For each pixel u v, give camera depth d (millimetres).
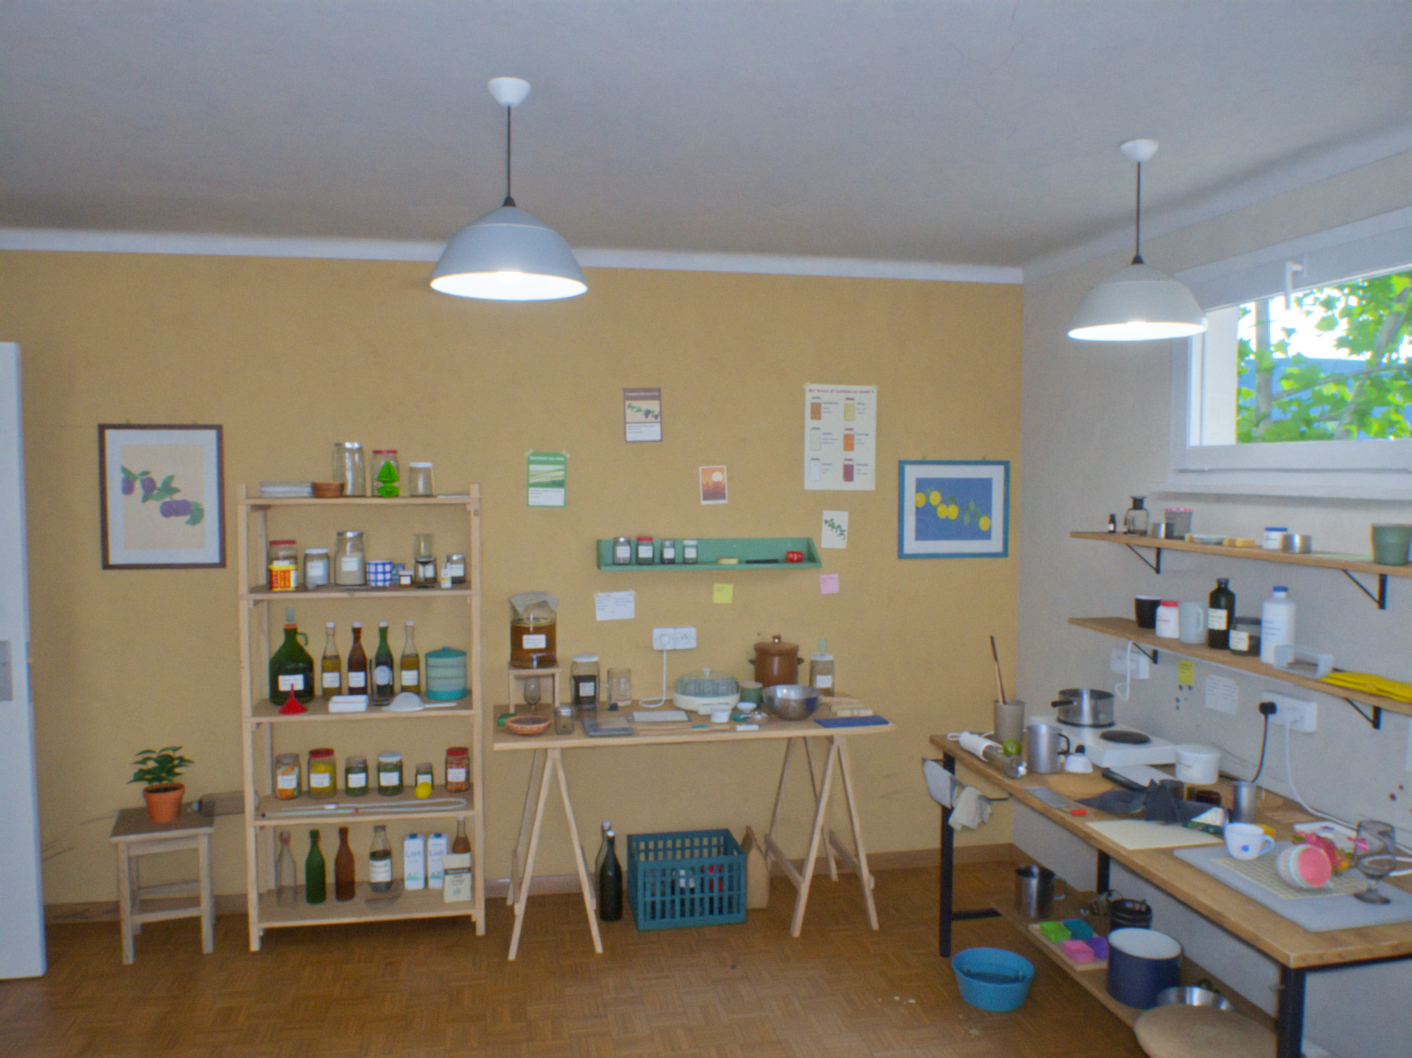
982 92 2340
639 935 3770
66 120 2505
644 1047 3027
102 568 3759
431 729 4030
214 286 3791
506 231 2201
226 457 3834
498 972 3481
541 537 4066
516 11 1930
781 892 4161
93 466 3750
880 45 2084
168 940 3684
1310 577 2828
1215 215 3185
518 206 3383
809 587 4279
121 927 3482
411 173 2998
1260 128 2556
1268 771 2989
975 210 3415
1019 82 2276
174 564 3805
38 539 3729
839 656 4320
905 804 4414
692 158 2858
